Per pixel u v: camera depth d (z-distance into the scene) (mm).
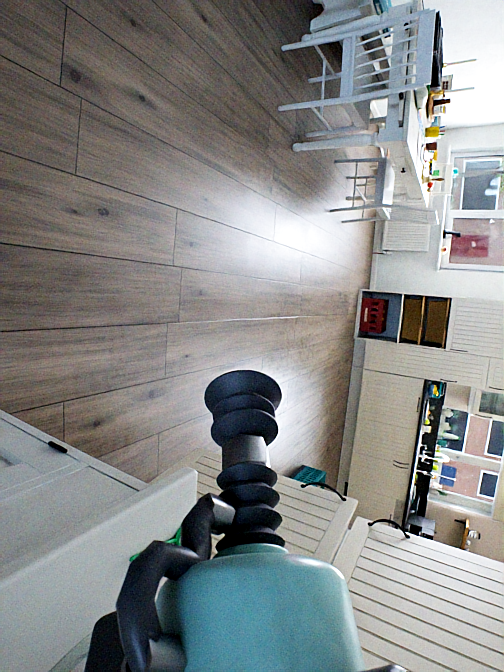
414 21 1897
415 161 2305
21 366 1024
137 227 1347
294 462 3130
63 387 1154
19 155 943
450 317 3846
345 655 54
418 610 869
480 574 993
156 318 1496
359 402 4379
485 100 3546
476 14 2464
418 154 2368
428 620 840
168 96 1386
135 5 1187
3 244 940
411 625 825
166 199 1458
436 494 4535
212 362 1885
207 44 1536
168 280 1531
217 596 57
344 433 4558
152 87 1310
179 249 1566
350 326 4195
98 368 1269
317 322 3198
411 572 999
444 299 4385
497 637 794
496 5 2360
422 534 4171
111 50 1137
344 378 4243
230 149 1791
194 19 1444
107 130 1173
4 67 874
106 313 1273
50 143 1013
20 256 985
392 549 1094
